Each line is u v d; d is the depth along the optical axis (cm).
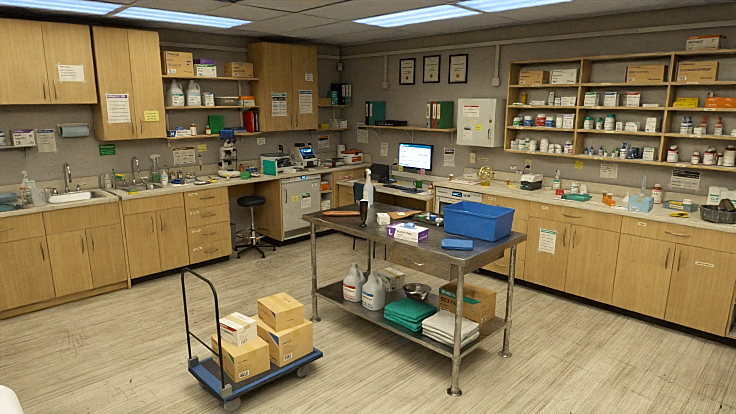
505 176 503.6
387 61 600.4
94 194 445.9
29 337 349.6
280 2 369.3
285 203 560.8
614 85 395.7
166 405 272.5
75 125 443.6
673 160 374.6
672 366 311.4
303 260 525.7
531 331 362.1
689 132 371.0
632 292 373.5
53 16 413.5
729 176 363.4
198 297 425.3
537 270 430.9
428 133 572.1
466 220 300.3
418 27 492.8
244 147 578.0
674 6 369.5
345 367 313.5
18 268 377.3
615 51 408.9
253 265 509.3
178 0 356.5
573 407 270.6
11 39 372.6
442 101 522.5
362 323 376.2
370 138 644.9
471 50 511.9
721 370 305.6
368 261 415.5
